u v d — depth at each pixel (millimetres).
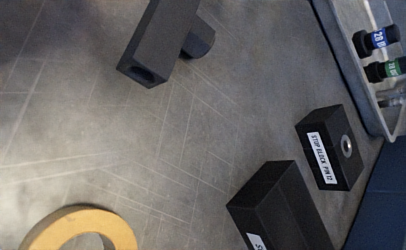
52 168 138
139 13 184
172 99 191
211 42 187
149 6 178
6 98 130
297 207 216
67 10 154
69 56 151
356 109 393
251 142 238
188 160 192
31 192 131
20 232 126
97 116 156
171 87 192
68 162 143
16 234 125
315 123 265
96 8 165
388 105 388
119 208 157
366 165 386
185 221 184
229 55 236
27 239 120
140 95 176
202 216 193
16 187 128
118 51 170
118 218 134
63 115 145
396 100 379
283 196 207
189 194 189
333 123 268
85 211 125
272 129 259
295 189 218
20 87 135
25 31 139
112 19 171
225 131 219
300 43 317
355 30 425
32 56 140
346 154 276
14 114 131
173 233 177
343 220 321
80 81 153
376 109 362
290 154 272
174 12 169
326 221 297
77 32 156
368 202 348
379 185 363
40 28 144
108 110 161
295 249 207
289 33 305
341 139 274
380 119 367
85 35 159
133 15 181
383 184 361
